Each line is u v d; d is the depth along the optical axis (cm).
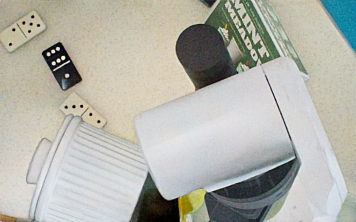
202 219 89.0
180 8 92.4
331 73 91.0
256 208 72.4
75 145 80.6
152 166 59.4
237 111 58.9
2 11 92.8
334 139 90.0
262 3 84.1
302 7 92.1
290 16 92.0
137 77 91.4
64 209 80.5
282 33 87.4
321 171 56.6
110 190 79.7
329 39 91.6
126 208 80.0
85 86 91.3
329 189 56.2
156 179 59.6
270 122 58.7
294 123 57.9
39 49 92.0
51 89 91.4
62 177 79.6
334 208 57.4
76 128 81.7
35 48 92.1
